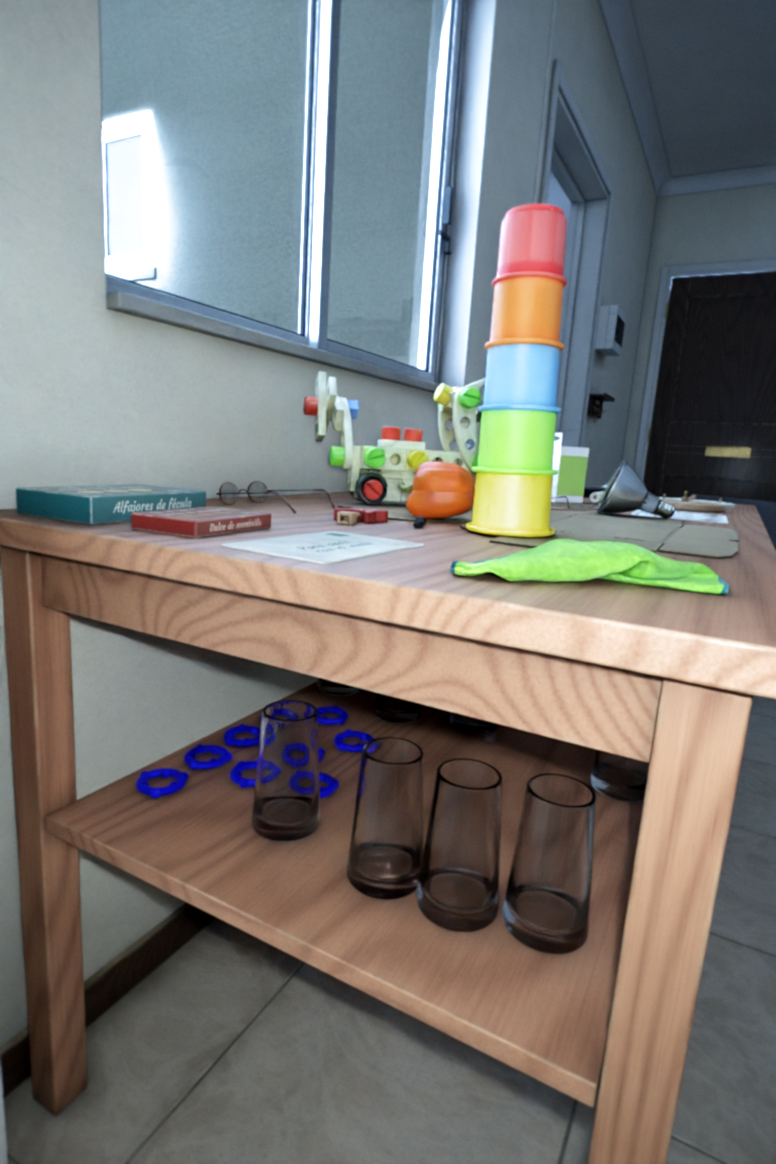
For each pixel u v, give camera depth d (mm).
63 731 745
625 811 822
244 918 605
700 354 4141
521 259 682
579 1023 508
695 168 3876
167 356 902
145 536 584
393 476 1033
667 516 1091
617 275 3425
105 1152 785
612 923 620
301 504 993
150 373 881
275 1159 789
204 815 758
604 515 1097
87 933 930
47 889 758
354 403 1065
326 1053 930
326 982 1054
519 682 451
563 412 3212
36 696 709
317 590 472
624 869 704
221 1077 886
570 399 3187
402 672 495
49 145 716
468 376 1857
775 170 3797
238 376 1032
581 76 2368
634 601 433
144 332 863
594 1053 483
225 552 526
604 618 380
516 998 527
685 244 4093
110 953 976
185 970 1061
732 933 1221
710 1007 1050
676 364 4204
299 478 1215
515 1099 880
